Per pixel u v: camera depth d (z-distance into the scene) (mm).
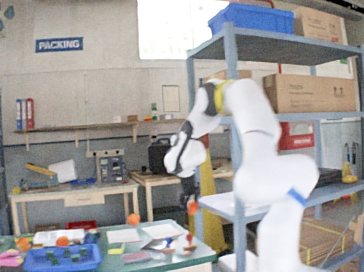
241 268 1241
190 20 4184
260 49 1514
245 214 1276
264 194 730
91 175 3664
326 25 1577
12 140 3320
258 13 1412
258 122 826
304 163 790
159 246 1285
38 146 3437
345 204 4351
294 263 764
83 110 3632
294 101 1373
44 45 3443
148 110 3916
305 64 1916
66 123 3560
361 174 5189
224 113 965
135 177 3628
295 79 1378
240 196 763
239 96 881
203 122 1142
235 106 888
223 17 1446
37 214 3418
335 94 1479
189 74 1639
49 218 3471
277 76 1340
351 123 5260
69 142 3572
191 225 2961
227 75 1251
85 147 3641
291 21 1473
